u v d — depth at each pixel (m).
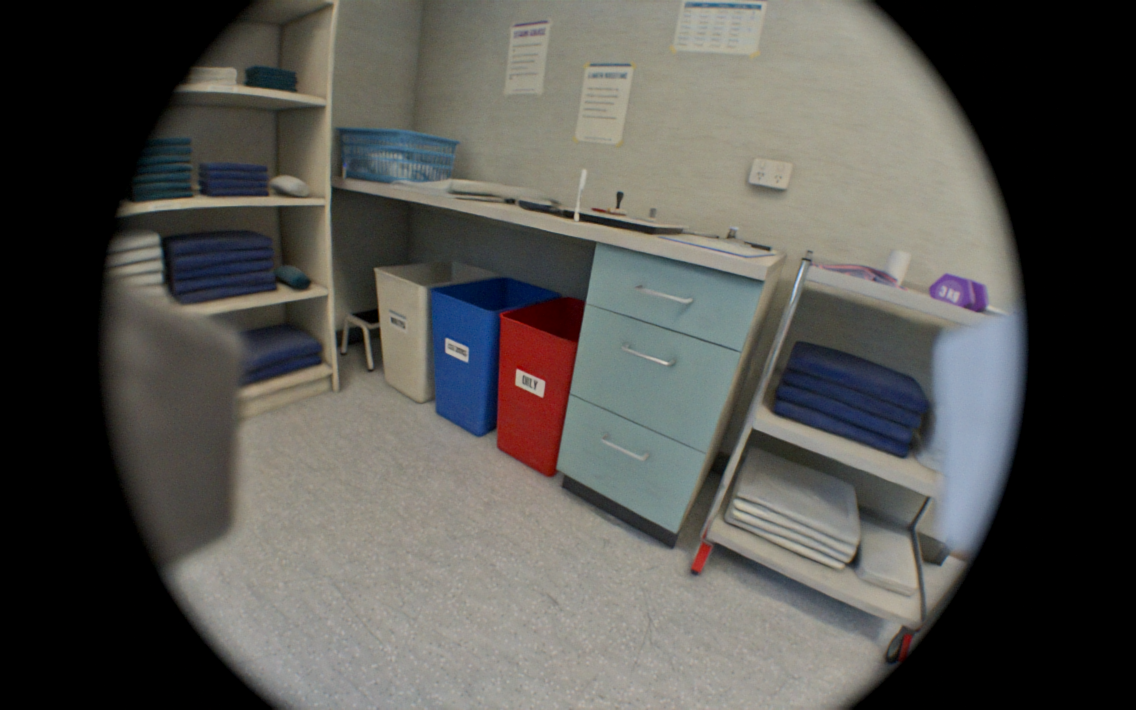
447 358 1.568
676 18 1.289
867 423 0.921
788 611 1.038
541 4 1.534
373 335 2.319
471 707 0.734
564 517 1.283
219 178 1.164
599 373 1.131
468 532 1.168
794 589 1.111
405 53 1.894
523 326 1.305
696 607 1.031
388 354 1.794
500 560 1.095
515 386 1.404
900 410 0.884
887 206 1.110
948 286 0.726
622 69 1.435
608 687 0.812
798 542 1.071
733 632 0.968
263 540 0.998
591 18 1.444
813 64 1.114
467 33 1.759
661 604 1.030
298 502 1.148
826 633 0.972
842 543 0.998
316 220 1.506
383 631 0.850
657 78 1.381
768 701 0.795
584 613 0.980
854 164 1.131
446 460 1.451
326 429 1.495
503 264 1.969
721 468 1.598
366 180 1.719
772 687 0.828
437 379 1.642
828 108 1.128
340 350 2.124
